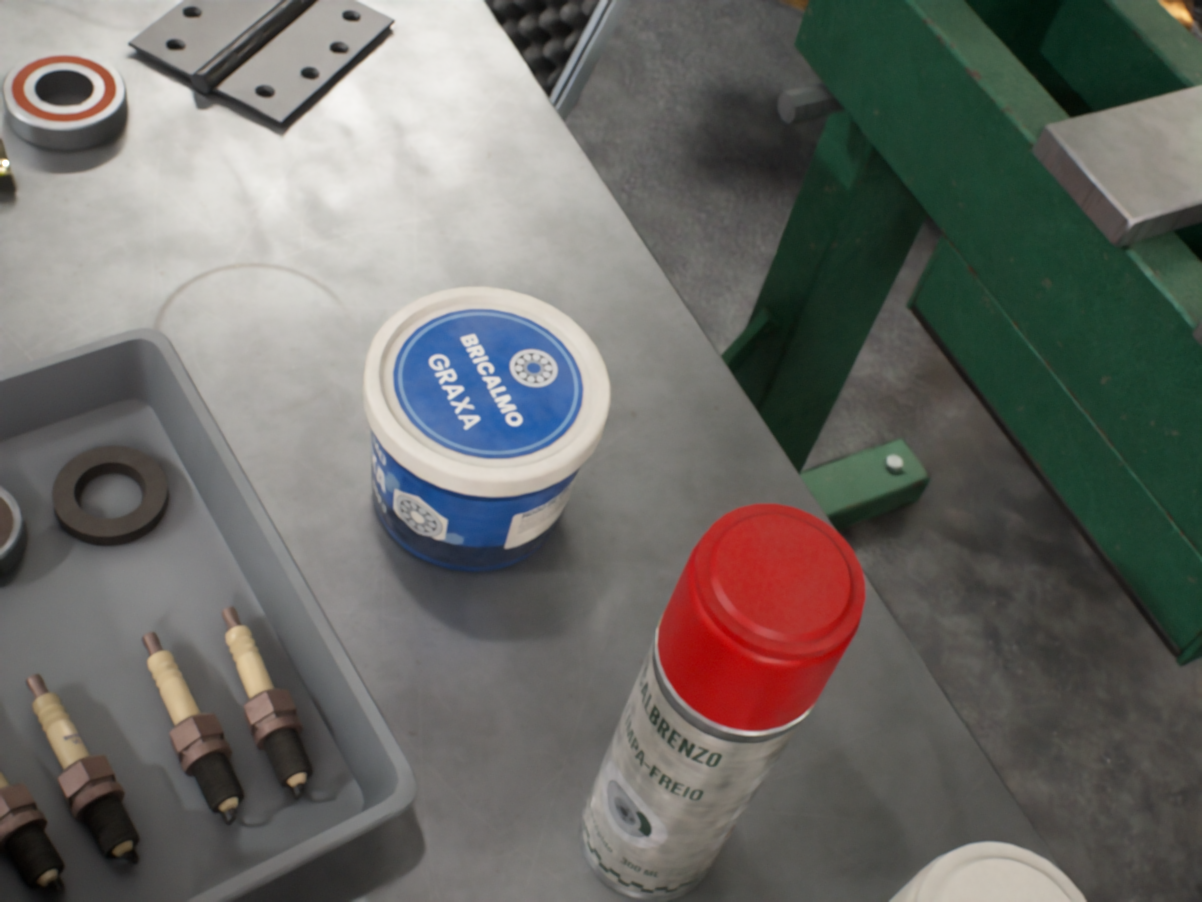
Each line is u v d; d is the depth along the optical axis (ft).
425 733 2.042
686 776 1.661
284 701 1.963
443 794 1.994
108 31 2.758
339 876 1.903
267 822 1.917
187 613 2.072
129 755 1.936
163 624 2.055
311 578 2.152
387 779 1.900
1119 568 3.315
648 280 2.634
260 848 1.895
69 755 1.874
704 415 2.473
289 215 2.567
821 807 2.086
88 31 2.748
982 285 3.462
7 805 1.805
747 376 4.836
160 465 2.207
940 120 3.430
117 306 2.381
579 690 2.125
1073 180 3.067
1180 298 2.969
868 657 2.249
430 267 2.556
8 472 2.153
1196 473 3.035
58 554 2.089
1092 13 3.617
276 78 2.739
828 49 3.729
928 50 3.400
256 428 2.290
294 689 2.034
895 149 3.604
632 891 1.942
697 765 1.634
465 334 2.116
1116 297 3.096
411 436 1.989
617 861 1.897
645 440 2.418
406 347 2.082
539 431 2.037
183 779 1.930
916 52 3.439
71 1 2.788
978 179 3.371
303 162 2.650
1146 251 3.036
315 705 2.017
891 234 4.347
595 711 2.110
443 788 1.999
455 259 2.578
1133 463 3.186
